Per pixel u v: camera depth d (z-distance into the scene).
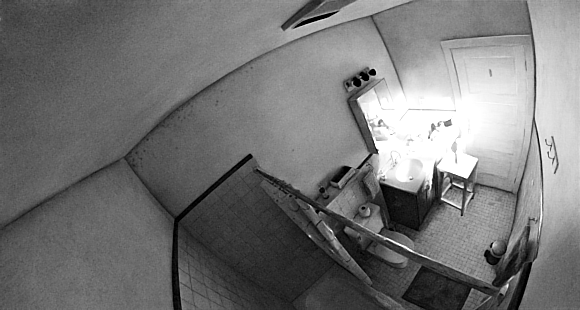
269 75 1.398
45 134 0.106
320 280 2.003
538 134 0.800
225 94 1.255
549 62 0.392
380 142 1.986
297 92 1.546
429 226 2.165
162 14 0.165
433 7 1.222
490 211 1.656
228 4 0.267
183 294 0.584
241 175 1.405
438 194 2.455
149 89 0.400
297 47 1.472
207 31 0.336
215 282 0.954
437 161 2.148
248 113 1.369
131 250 0.498
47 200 0.197
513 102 1.097
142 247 0.585
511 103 1.125
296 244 1.773
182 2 0.172
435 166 2.136
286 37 1.095
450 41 1.341
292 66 1.482
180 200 1.189
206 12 0.248
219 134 1.283
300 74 1.532
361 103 1.753
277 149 1.536
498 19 0.755
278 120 1.501
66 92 0.109
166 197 1.129
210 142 1.258
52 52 0.052
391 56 2.114
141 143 0.988
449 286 1.369
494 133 1.502
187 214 1.218
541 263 0.099
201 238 1.290
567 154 0.293
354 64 1.824
